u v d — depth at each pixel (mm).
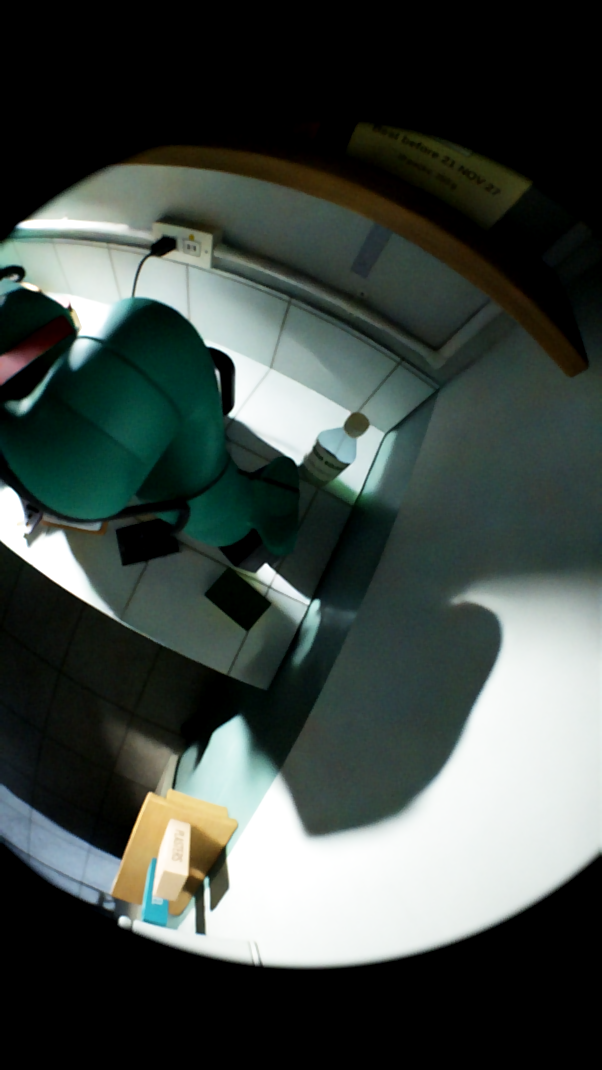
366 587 349
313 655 389
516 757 95
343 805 172
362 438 575
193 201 218
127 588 427
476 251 93
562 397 161
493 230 121
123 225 248
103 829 868
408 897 77
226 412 426
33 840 671
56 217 205
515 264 110
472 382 319
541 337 118
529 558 151
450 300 274
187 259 308
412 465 393
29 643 954
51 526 398
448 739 138
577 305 151
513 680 122
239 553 281
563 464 147
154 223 239
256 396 526
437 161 72
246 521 250
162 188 191
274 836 209
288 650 497
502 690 125
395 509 379
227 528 232
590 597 101
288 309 383
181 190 198
